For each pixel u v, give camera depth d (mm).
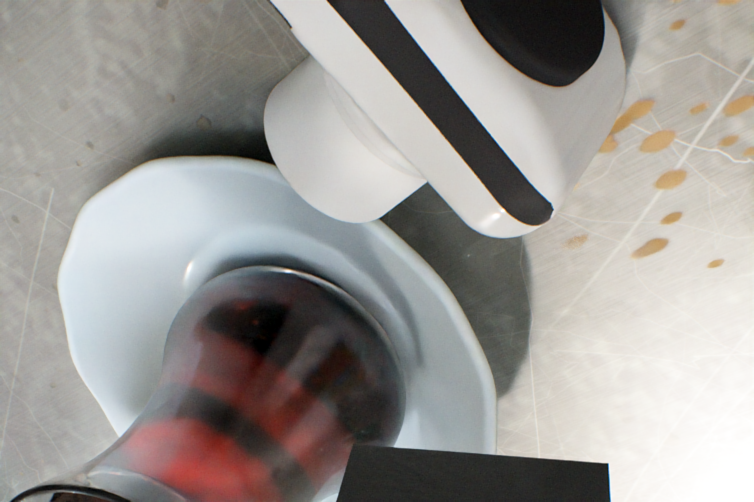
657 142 313
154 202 357
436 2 269
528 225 290
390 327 364
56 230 393
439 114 280
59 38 357
